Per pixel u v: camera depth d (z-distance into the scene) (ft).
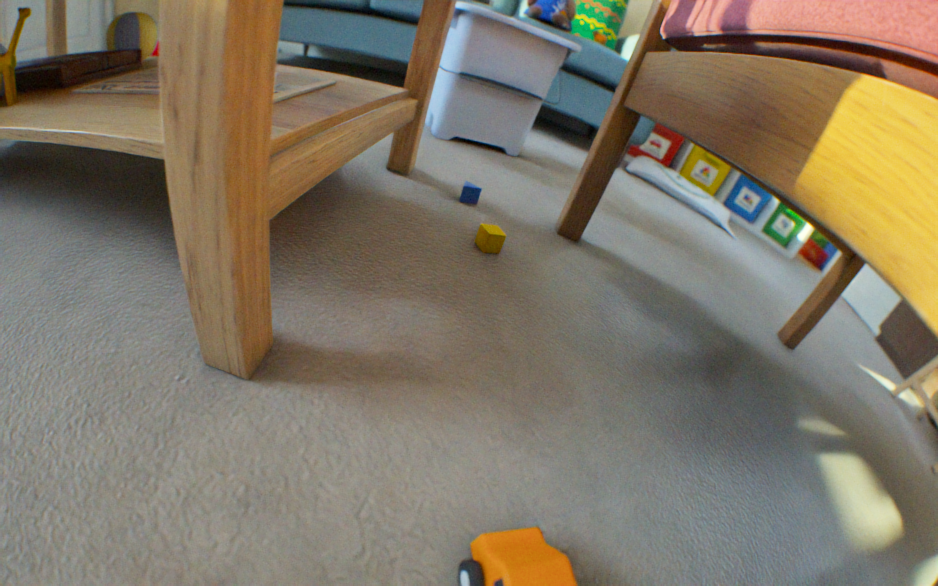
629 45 4.075
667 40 1.177
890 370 3.619
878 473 1.382
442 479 0.841
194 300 0.731
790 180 0.494
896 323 4.121
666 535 0.854
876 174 0.297
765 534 0.912
